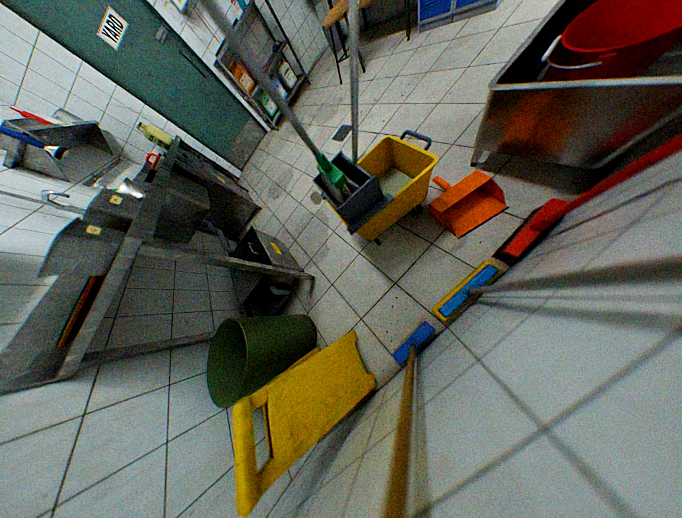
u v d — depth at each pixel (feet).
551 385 0.554
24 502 1.048
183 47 5.318
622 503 0.291
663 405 0.338
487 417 0.653
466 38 3.248
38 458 1.182
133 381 1.818
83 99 4.641
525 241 1.697
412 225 2.756
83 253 1.270
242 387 1.720
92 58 4.492
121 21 4.421
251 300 3.193
